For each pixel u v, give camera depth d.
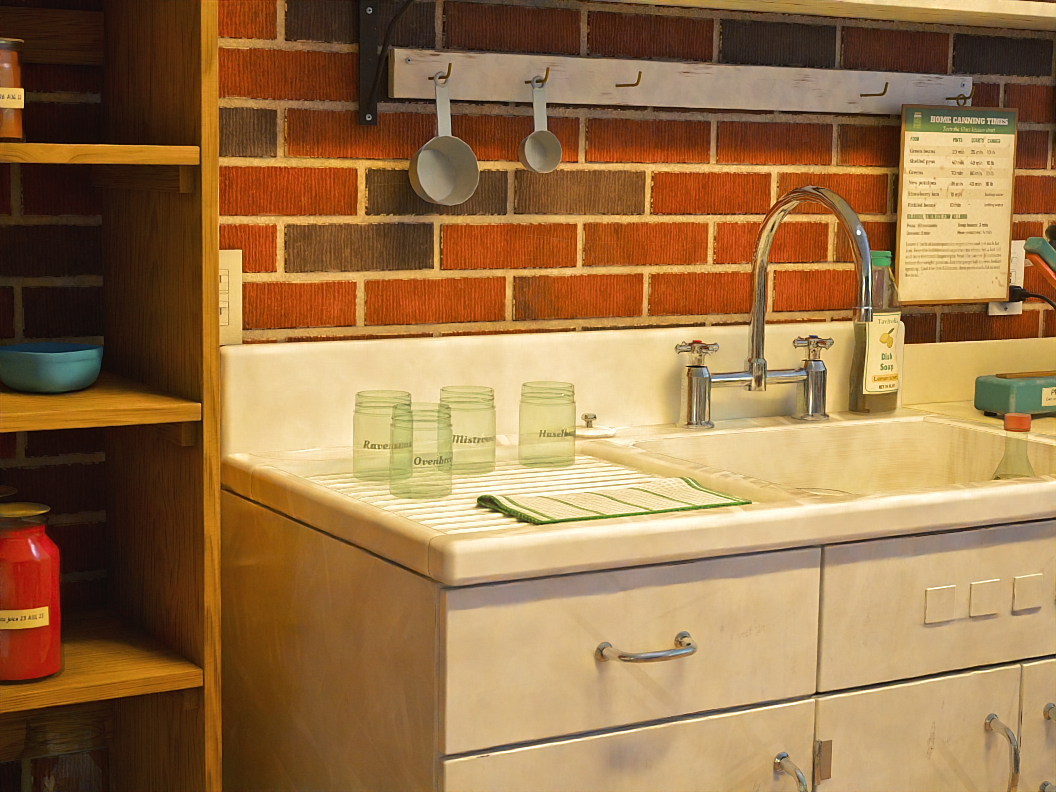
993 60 2.844
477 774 1.819
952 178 2.761
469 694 1.803
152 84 1.995
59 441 2.181
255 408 2.262
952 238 2.775
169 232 1.973
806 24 2.657
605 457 2.350
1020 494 2.128
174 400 1.928
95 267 2.177
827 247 2.723
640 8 2.517
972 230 2.794
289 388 2.281
